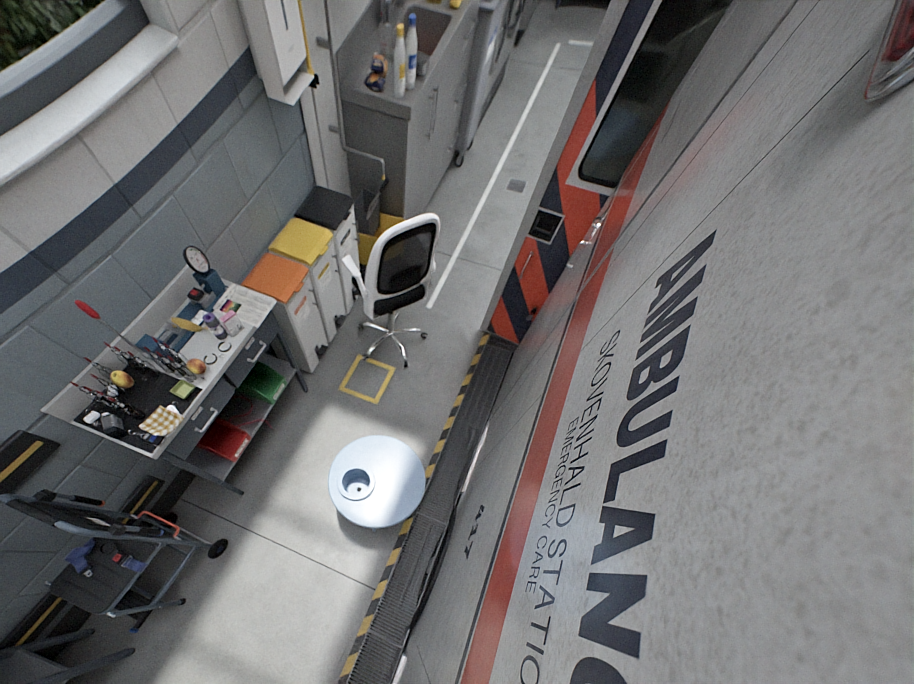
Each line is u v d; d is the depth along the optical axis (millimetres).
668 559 337
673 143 972
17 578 1441
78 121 1116
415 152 2336
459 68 2579
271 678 1728
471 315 2648
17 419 1216
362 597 1867
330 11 1896
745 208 499
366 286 1842
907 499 220
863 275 306
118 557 1456
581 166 1549
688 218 648
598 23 3985
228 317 1421
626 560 390
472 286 2763
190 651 1777
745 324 386
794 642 232
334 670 1738
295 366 2080
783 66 622
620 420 535
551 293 1901
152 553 1498
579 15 4048
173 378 1416
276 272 1847
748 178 533
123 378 1342
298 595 1872
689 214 653
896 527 218
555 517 615
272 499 2082
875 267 302
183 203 1449
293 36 1547
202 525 2023
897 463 230
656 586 337
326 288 2166
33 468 1294
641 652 326
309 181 2116
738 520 291
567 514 574
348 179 2494
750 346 364
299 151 1962
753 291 401
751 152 565
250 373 2076
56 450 1353
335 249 2126
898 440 235
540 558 606
